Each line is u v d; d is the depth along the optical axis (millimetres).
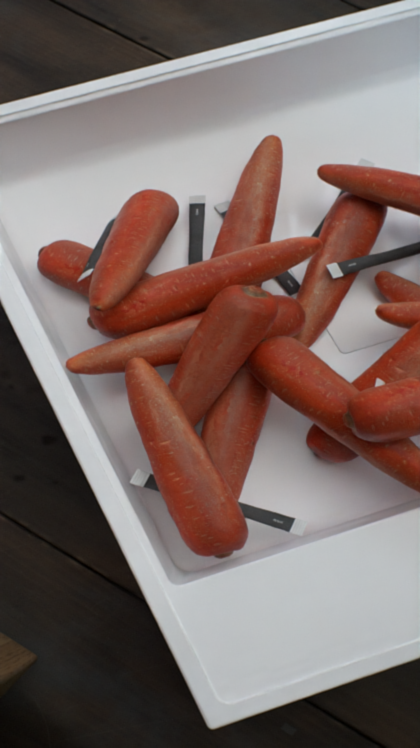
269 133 632
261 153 580
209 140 629
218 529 469
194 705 544
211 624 453
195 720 541
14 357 617
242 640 451
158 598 455
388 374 508
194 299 521
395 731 540
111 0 719
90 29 709
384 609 457
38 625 558
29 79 693
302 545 469
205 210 612
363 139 632
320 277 562
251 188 571
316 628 453
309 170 623
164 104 589
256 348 502
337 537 469
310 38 574
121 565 571
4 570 569
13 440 598
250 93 610
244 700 439
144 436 492
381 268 599
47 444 597
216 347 485
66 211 610
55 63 698
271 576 462
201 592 459
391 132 634
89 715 541
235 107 621
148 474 513
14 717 540
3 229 582
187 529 474
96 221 608
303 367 490
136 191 616
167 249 602
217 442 521
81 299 588
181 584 462
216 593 458
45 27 709
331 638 452
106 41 705
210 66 566
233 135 631
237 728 540
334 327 585
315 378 488
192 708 543
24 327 503
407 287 568
